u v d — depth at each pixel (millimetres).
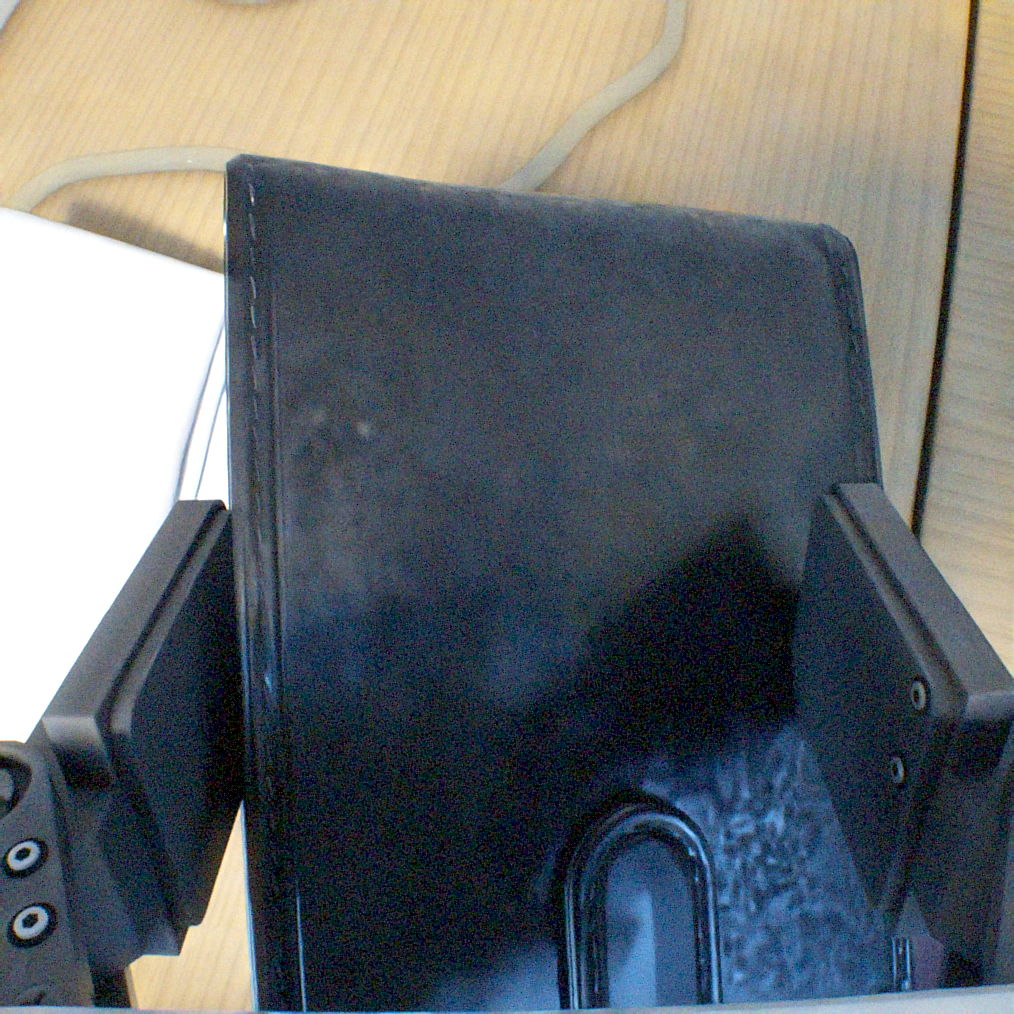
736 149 410
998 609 332
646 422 114
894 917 88
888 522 97
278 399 98
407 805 99
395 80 441
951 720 76
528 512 107
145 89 454
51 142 448
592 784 107
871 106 413
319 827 95
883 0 436
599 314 114
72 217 430
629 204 121
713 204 401
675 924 105
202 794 93
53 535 293
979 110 409
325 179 105
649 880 104
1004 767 76
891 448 356
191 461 336
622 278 116
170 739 85
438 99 434
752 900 113
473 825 101
